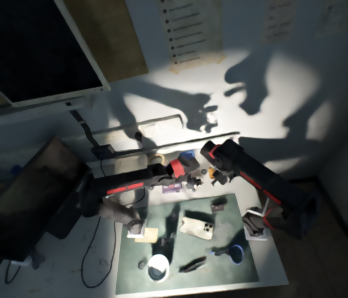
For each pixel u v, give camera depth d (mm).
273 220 559
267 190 480
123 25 641
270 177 488
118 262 857
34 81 613
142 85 841
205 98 918
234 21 670
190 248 830
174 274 784
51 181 896
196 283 751
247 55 768
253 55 770
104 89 632
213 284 738
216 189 969
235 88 885
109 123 1001
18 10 460
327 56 794
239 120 1047
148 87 851
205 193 969
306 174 1581
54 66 571
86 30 645
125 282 804
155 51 732
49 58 552
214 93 899
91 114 947
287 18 672
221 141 1116
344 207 1352
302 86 901
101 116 961
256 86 884
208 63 781
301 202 440
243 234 820
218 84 863
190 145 1126
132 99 894
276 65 810
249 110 996
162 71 796
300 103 982
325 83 897
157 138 1116
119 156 1176
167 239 843
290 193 456
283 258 1375
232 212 883
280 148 1274
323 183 1543
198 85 860
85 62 559
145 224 927
